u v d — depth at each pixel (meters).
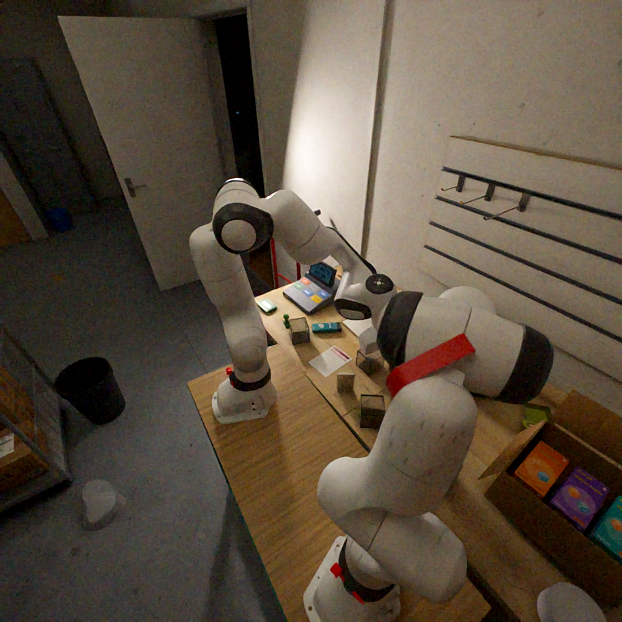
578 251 0.908
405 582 0.476
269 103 1.924
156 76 2.332
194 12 2.242
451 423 0.361
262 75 1.877
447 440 0.366
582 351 0.995
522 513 0.808
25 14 3.896
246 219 0.629
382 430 0.433
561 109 0.840
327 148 1.647
